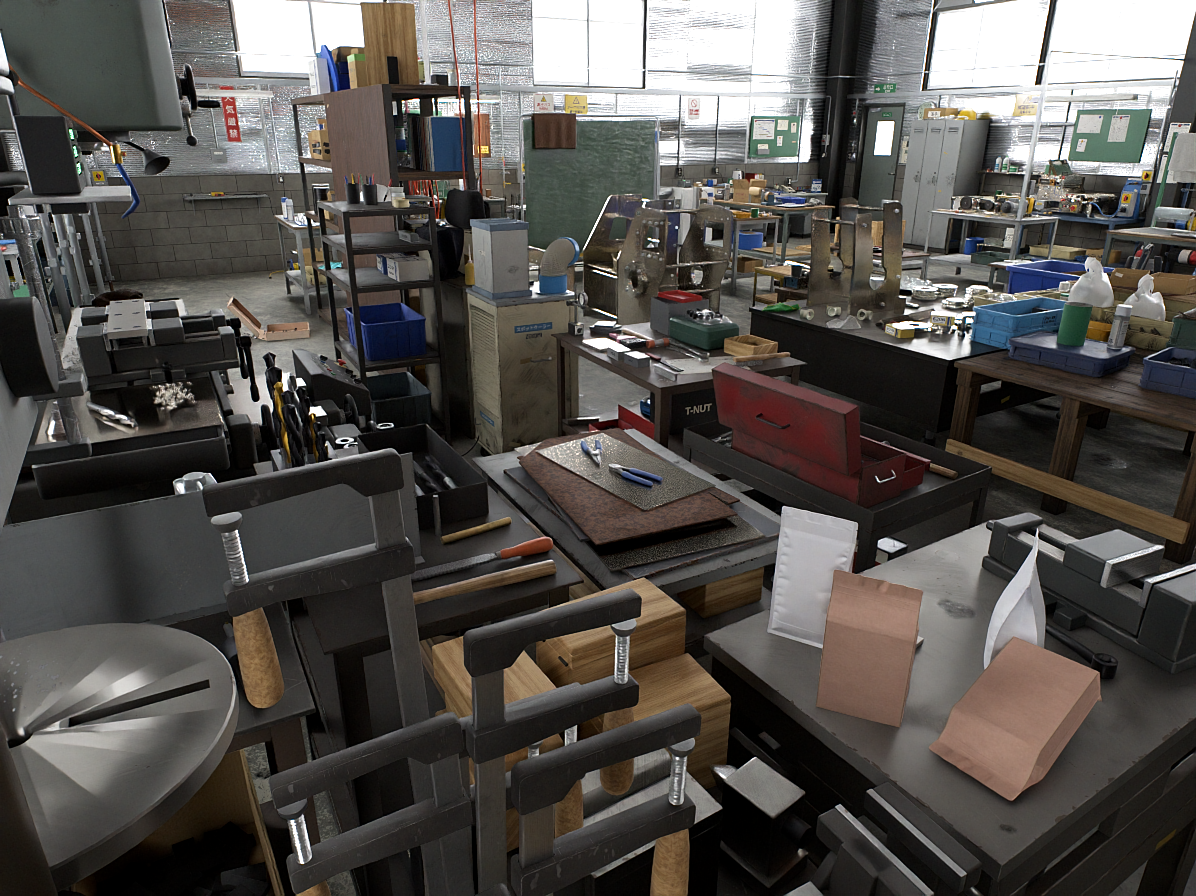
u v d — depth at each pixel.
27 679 0.796
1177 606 1.411
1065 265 6.212
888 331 4.724
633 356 3.383
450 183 11.252
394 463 0.663
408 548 0.692
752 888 1.160
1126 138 10.065
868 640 1.282
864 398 4.744
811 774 1.390
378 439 1.999
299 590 0.657
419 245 4.282
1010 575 1.734
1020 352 4.173
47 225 4.216
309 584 0.659
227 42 9.486
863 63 13.419
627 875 0.979
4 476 0.500
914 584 1.736
